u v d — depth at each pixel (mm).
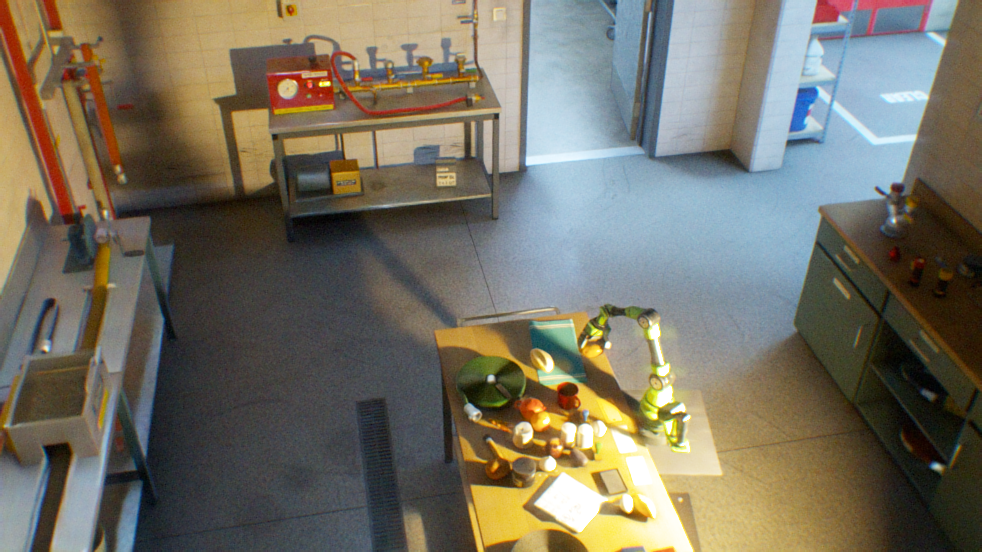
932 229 4548
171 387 4914
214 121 6063
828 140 7068
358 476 4409
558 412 3635
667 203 6356
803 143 7032
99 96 5129
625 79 7190
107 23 5568
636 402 3781
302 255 5887
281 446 4568
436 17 5932
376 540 4111
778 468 4431
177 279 5690
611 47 8540
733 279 5650
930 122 4620
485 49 6125
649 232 6070
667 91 6573
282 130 5515
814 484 4350
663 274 5696
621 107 7378
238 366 5044
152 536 4136
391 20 5888
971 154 4352
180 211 6318
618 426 3571
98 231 4372
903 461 4333
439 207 6336
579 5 9414
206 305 5480
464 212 6282
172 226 6169
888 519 4183
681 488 4336
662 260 5815
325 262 5824
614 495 3294
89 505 3254
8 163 4266
